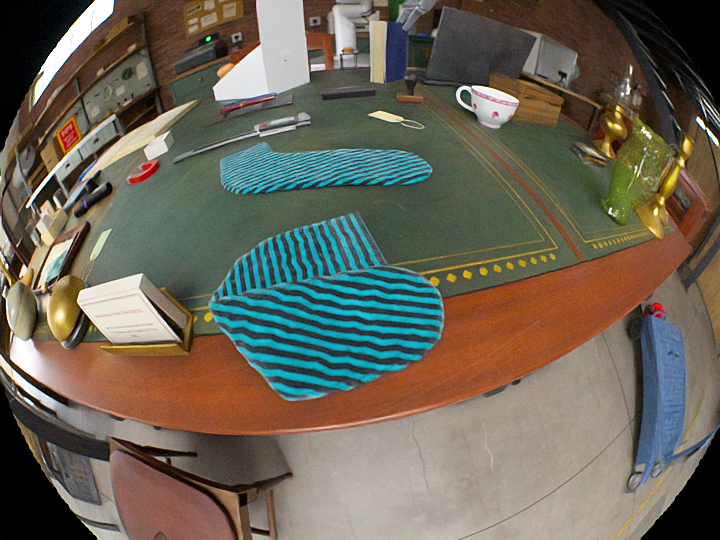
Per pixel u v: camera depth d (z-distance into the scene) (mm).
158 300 122
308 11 1278
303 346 134
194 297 168
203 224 217
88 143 883
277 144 310
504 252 193
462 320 159
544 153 322
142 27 675
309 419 123
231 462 626
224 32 1207
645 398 543
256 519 492
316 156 269
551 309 160
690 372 518
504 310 162
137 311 114
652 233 222
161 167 316
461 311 163
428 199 231
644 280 171
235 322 134
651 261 189
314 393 122
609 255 193
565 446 606
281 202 231
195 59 1074
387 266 174
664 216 248
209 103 566
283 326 137
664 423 349
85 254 202
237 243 201
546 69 1730
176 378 129
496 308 163
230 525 231
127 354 129
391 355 140
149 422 105
